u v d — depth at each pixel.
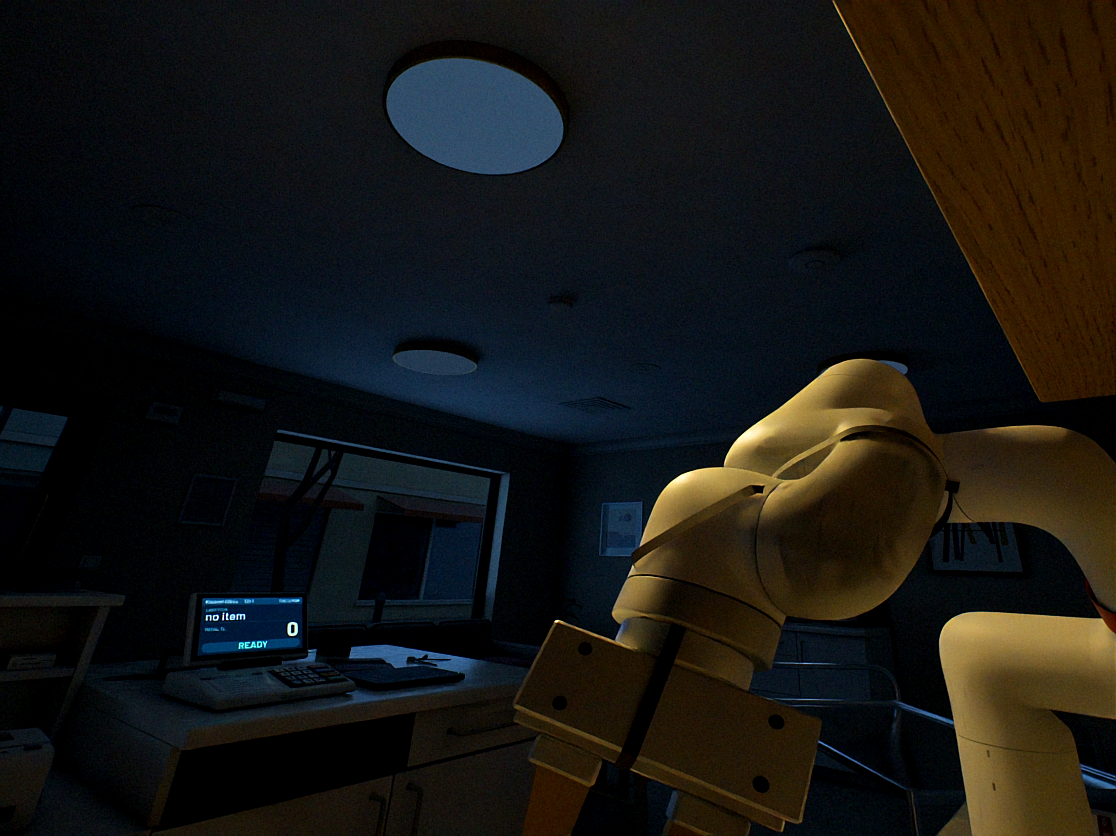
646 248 2.290
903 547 0.282
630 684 0.261
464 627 4.294
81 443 3.221
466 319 3.017
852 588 0.257
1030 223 0.232
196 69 1.532
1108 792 1.234
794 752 0.247
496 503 5.355
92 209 2.180
